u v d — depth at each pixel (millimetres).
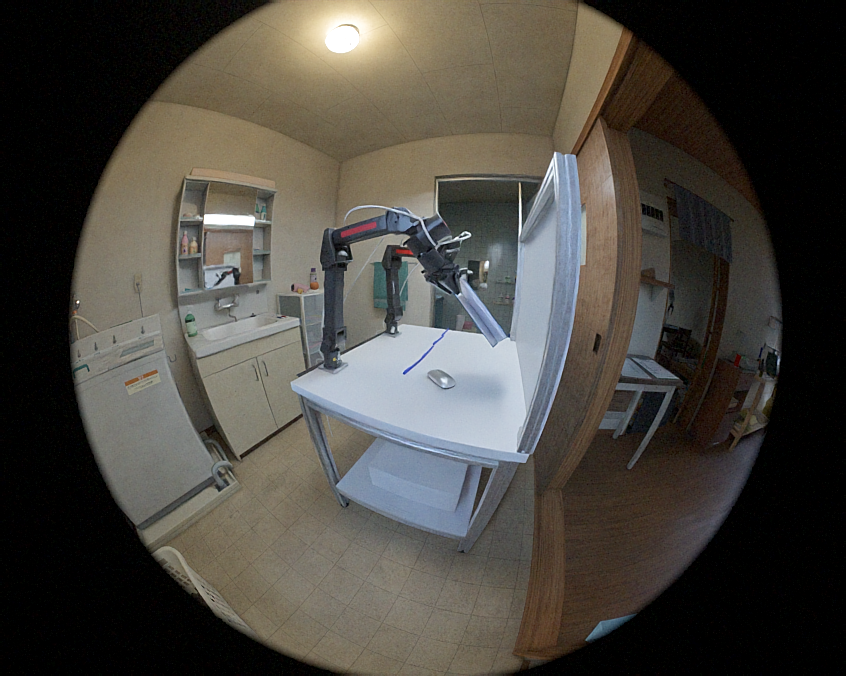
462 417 483
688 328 1767
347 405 504
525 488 888
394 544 603
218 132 569
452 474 687
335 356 674
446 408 520
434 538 645
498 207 3233
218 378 751
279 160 1191
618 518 482
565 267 265
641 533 309
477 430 435
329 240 544
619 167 438
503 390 603
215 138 576
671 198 604
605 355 595
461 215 3498
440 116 1163
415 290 1919
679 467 517
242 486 668
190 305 743
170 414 430
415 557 543
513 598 293
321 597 269
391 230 506
